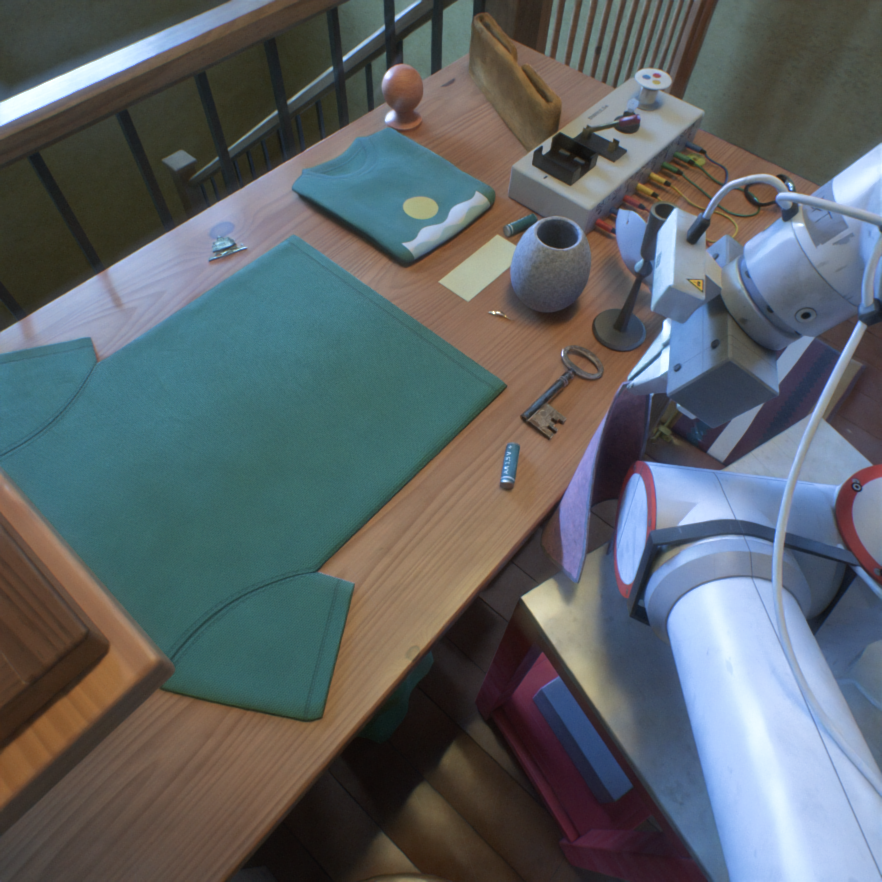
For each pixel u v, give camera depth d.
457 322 0.781
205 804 0.509
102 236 3.466
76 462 0.659
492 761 1.209
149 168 0.802
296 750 0.531
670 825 0.575
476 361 0.750
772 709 0.358
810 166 1.986
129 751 0.526
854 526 0.488
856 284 0.378
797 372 1.714
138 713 0.542
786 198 0.355
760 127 2.012
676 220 0.447
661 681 0.626
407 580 0.610
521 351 0.760
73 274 3.467
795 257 0.390
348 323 0.769
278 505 0.641
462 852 1.133
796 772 0.328
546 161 0.842
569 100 1.037
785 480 0.530
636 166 0.869
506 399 0.723
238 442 0.678
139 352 0.736
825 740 0.340
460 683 1.281
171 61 0.724
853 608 0.493
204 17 0.759
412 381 0.727
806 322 0.406
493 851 1.135
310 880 1.104
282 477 0.658
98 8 2.810
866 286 0.340
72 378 0.714
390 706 1.033
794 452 0.769
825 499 0.505
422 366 0.738
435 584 0.609
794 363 1.730
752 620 0.409
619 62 1.616
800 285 0.392
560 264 0.709
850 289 0.381
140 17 2.963
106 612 0.221
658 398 1.357
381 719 1.152
